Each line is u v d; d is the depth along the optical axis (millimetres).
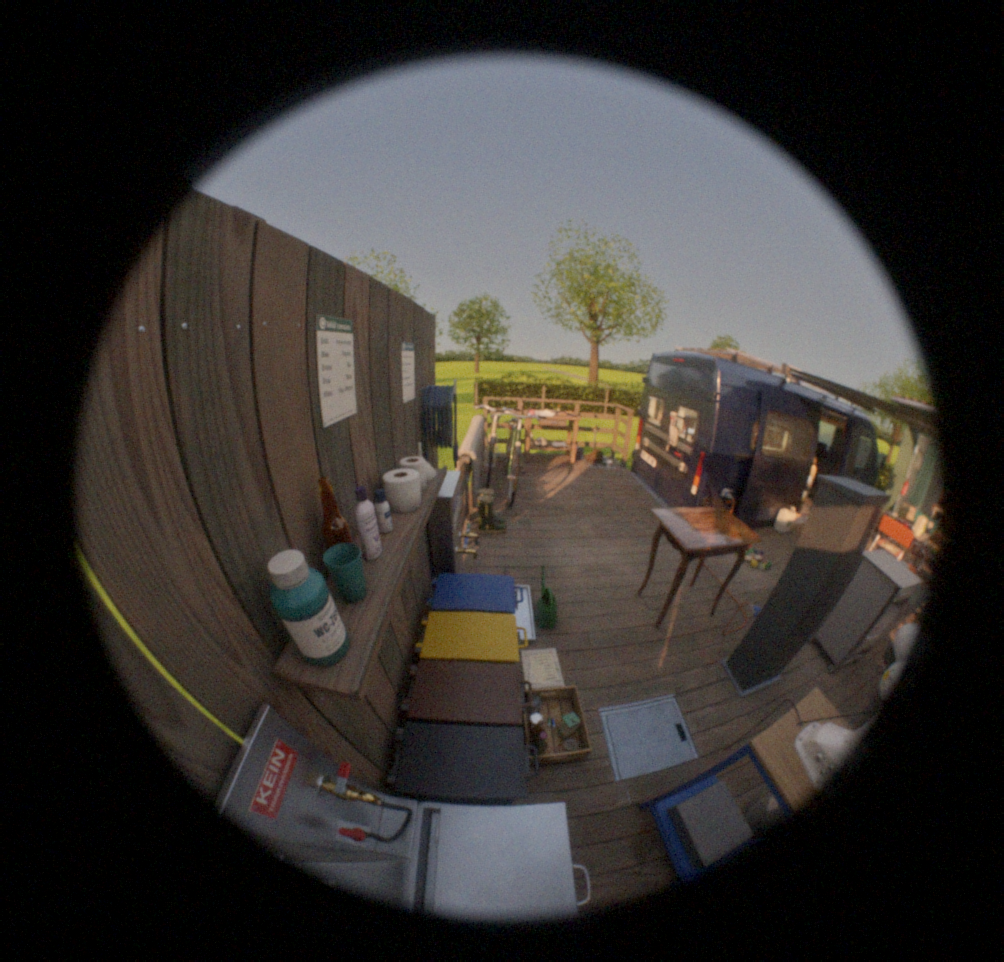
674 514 1891
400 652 1039
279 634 379
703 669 1478
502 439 5464
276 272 311
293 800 232
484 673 986
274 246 283
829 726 316
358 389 712
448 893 290
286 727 295
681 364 3269
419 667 994
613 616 2019
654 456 4106
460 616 1251
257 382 337
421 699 863
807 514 3434
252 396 332
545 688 1368
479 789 574
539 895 292
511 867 373
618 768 990
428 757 660
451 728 764
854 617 1036
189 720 150
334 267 475
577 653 1729
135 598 133
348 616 479
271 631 360
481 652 1077
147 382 148
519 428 3503
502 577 1520
